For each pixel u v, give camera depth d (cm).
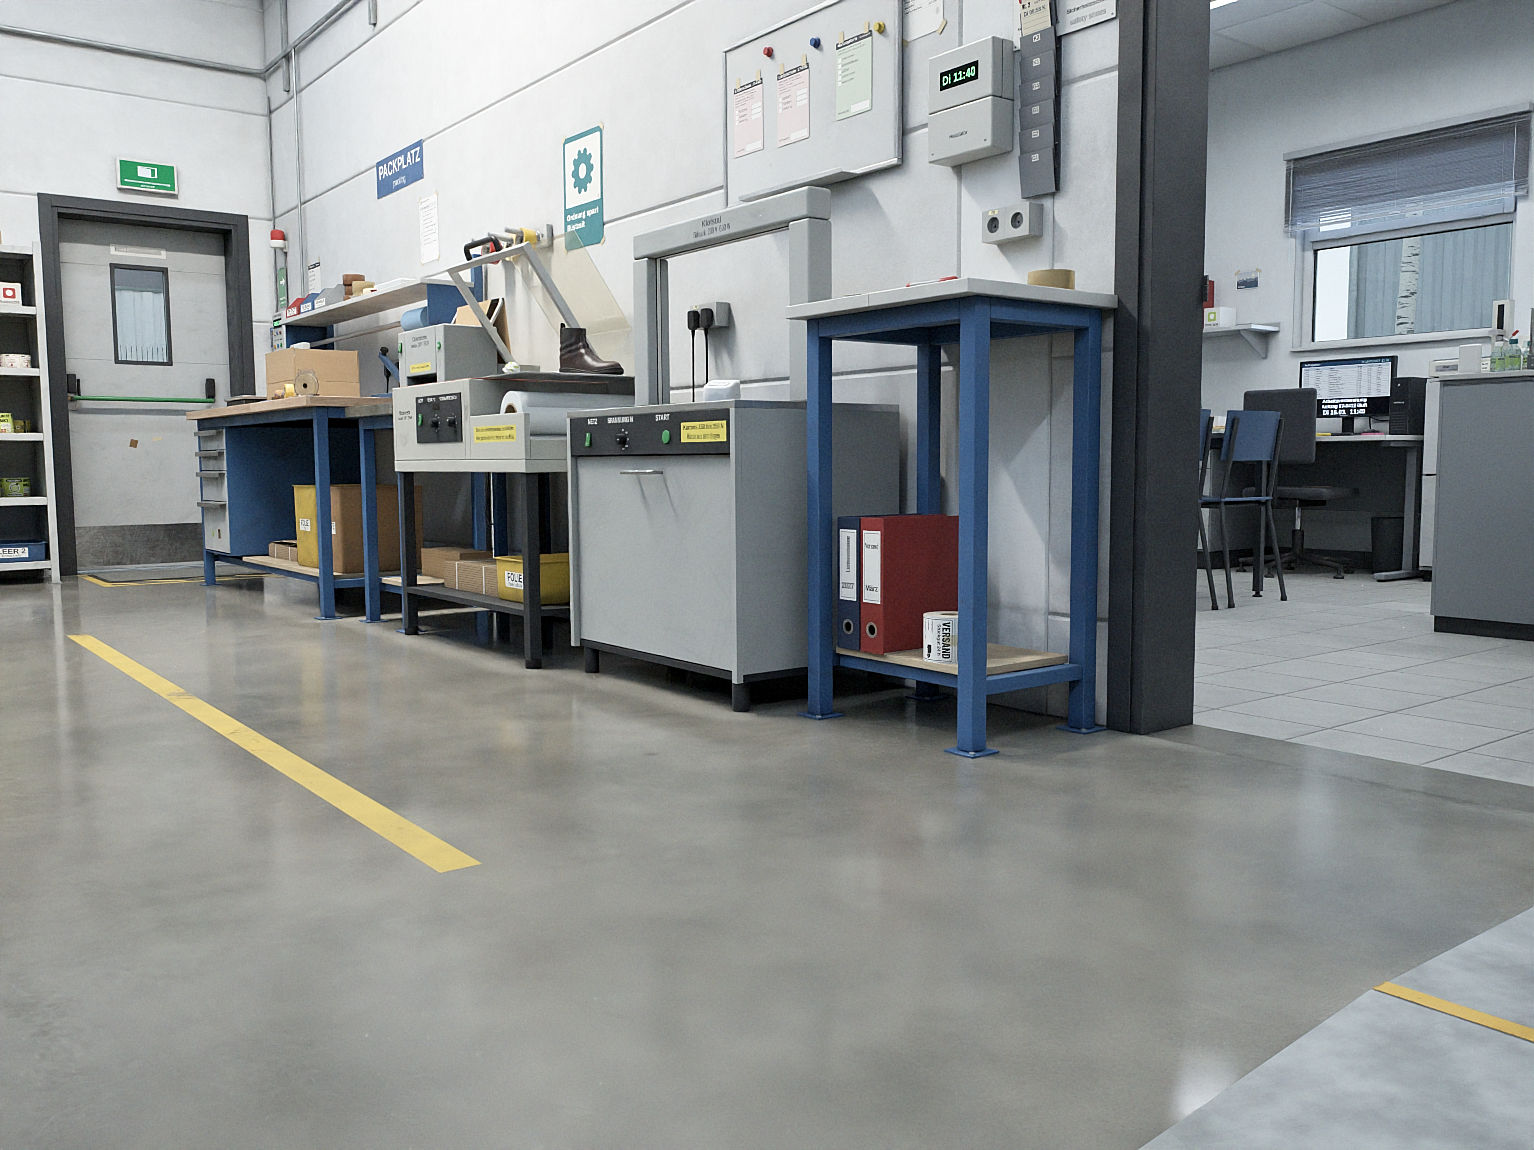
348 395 601.2
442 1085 127.8
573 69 473.1
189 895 184.7
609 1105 123.7
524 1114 122.1
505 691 347.7
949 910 176.6
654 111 431.3
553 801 234.6
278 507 629.5
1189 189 284.4
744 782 247.6
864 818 222.2
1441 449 448.5
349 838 212.3
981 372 262.6
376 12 622.7
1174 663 293.2
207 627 488.2
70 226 728.7
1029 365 307.1
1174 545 290.0
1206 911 175.6
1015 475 312.7
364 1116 121.9
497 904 180.1
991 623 322.1
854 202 353.7
